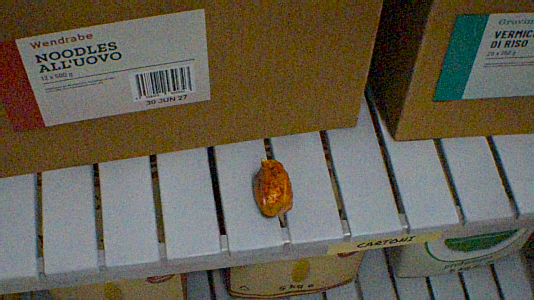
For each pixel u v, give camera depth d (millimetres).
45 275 680
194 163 732
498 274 1183
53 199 714
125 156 728
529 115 722
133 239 693
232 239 693
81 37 579
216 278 1183
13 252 687
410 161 733
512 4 588
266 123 721
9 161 701
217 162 733
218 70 642
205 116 694
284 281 1093
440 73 655
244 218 703
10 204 711
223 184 721
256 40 618
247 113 702
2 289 700
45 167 720
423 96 684
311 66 659
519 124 733
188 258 688
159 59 616
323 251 722
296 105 704
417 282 1178
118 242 692
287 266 1053
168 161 733
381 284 1177
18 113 641
